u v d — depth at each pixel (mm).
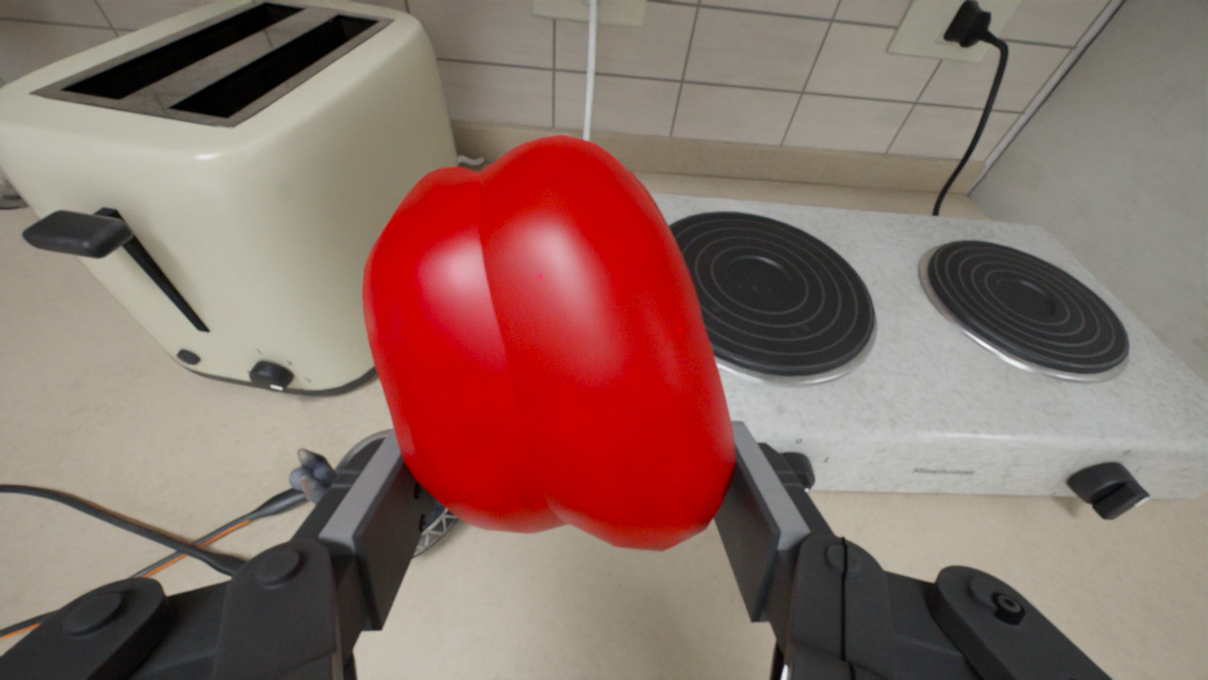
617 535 83
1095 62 520
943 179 635
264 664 52
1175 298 447
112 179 213
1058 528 337
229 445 313
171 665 56
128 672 55
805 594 64
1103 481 305
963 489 328
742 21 490
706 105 556
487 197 79
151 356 351
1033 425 303
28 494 277
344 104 264
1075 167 537
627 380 74
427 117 354
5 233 417
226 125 224
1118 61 498
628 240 77
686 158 590
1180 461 315
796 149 594
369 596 76
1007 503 346
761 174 614
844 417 291
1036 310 369
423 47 342
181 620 62
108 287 271
